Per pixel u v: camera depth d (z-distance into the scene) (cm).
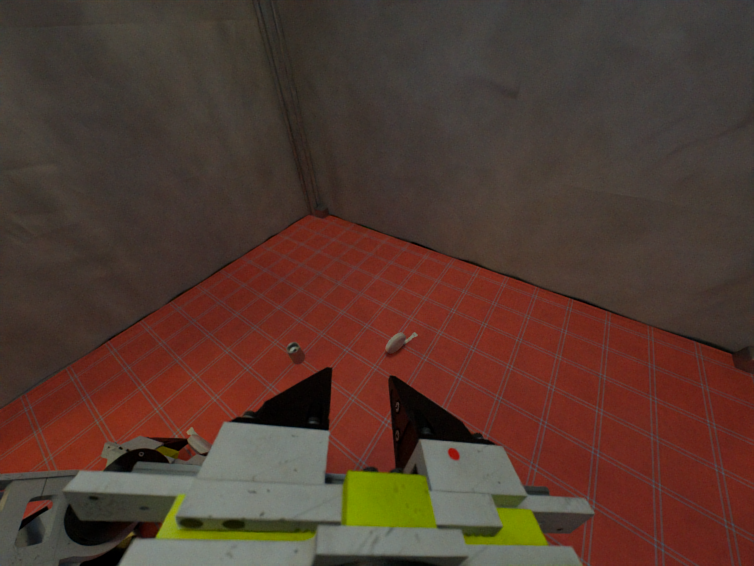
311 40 62.9
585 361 53.4
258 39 65.1
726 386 48.5
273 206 87.6
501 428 45.5
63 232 50.7
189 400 52.0
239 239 82.2
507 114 50.3
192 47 55.9
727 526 35.6
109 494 8.2
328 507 8.3
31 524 22.0
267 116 74.7
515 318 61.9
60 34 42.1
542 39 41.6
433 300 67.2
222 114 65.4
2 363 51.0
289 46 67.2
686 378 49.9
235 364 57.1
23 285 49.3
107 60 47.1
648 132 41.0
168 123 57.1
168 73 54.3
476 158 58.2
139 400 52.5
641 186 45.5
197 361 58.2
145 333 64.6
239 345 60.6
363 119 68.0
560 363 53.3
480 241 71.2
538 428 45.2
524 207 58.6
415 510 7.9
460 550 7.3
